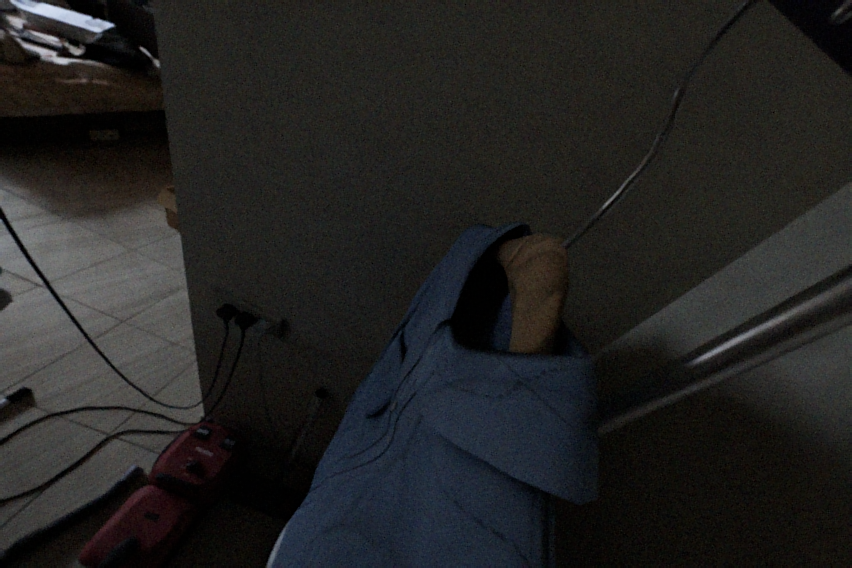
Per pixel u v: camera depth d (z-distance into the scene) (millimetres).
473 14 279
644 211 359
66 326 1134
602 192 355
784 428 261
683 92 98
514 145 342
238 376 836
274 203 455
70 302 1203
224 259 553
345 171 402
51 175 1629
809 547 217
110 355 1133
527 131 331
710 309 374
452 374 119
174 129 410
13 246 1256
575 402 76
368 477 256
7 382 940
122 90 1949
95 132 2004
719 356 142
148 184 1949
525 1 266
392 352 383
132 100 2023
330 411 862
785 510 237
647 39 266
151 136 2389
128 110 2038
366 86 334
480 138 345
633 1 253
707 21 251
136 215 1706
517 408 83
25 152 1662
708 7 246
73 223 1475
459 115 334
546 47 284
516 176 363
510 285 147
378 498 208
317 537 228
